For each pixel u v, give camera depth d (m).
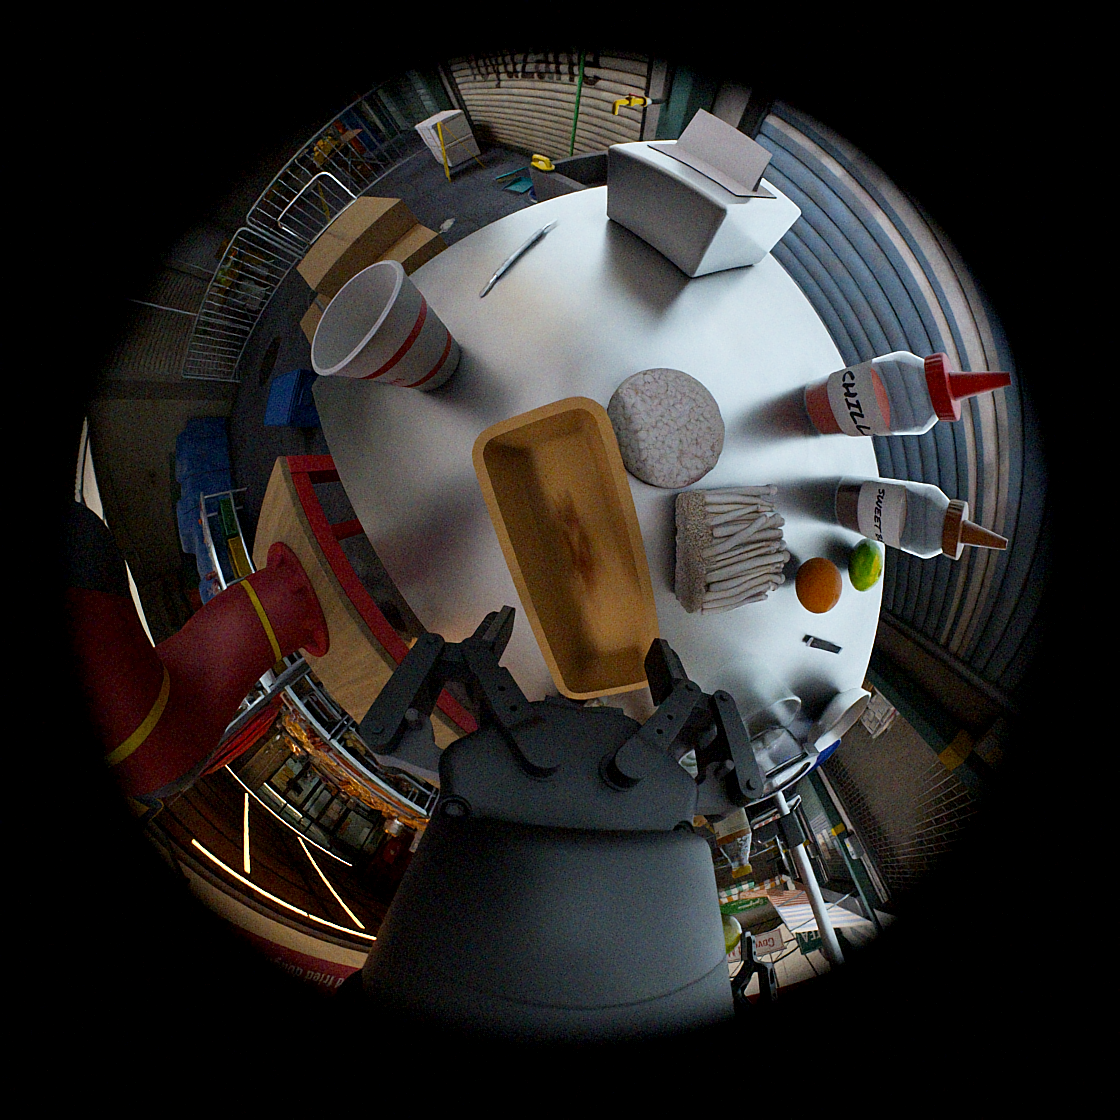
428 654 0.088
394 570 0.218
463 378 0.164
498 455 0.158
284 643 0.202
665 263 0.111
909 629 0.369
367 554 1.380
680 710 0.076
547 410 0.130
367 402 0.175
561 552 0.189
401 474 0.191
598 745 0.065
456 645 0.104
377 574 1.409
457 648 0.102
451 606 0.219
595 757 0.061
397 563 0.215
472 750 0.056
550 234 0.110
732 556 0.141
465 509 0.193
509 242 0.116
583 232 0.107
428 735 0.061
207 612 0.093
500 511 0.149
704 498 0.142
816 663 0.192
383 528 0.207
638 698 0.225
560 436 0.164
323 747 1.351
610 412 0.153
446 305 0.143
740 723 0.072
